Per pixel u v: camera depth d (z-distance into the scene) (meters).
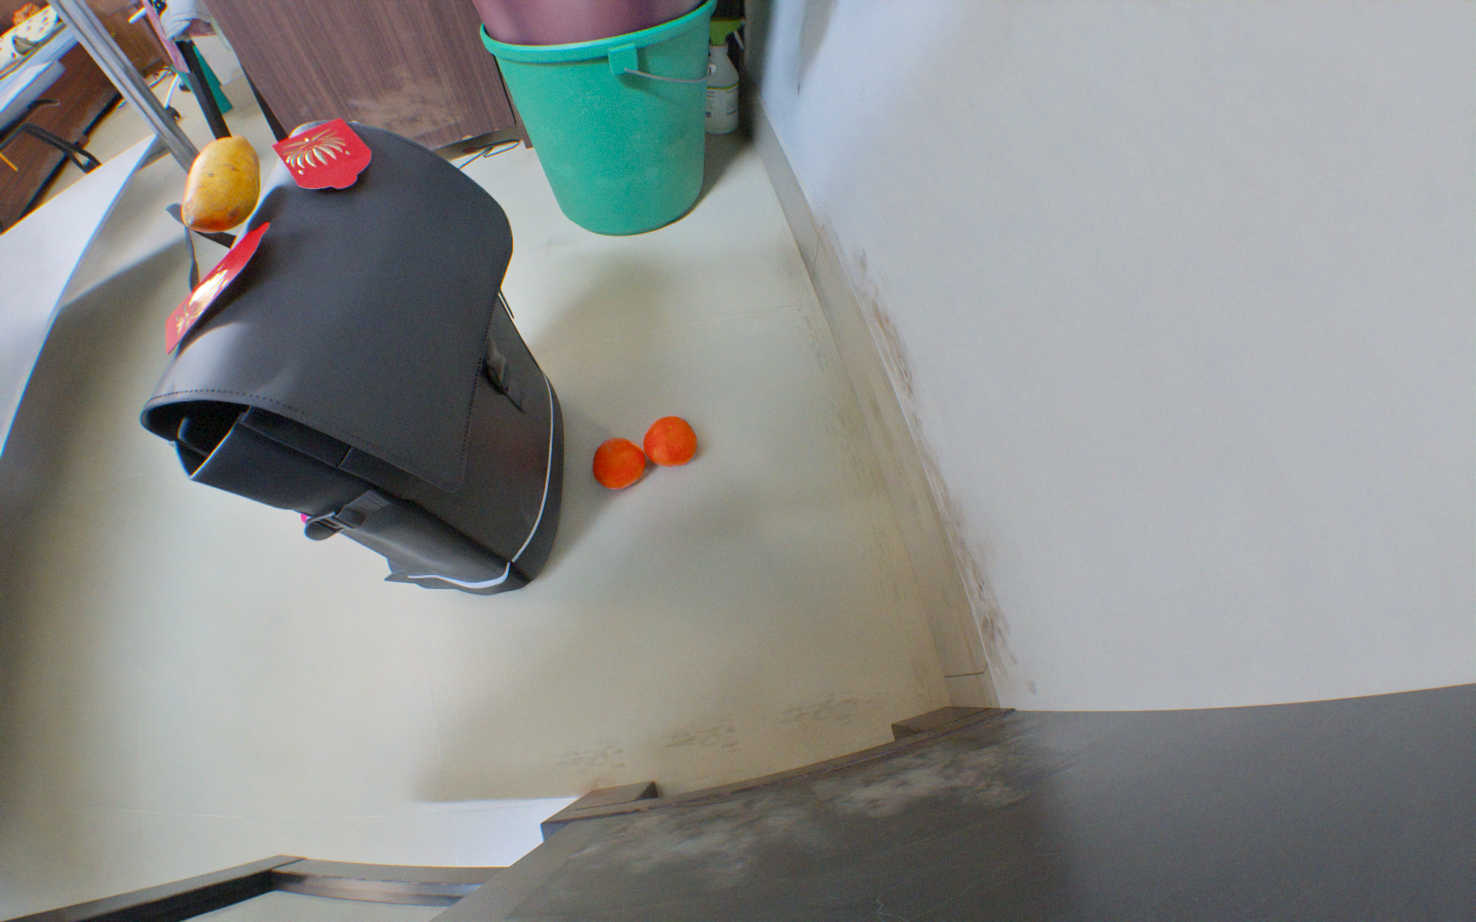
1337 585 0.149
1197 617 0.232
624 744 0.559
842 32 0.475
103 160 1.185
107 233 0.964
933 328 0.480
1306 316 0.147
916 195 0.442
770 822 0.284
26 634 0.526
